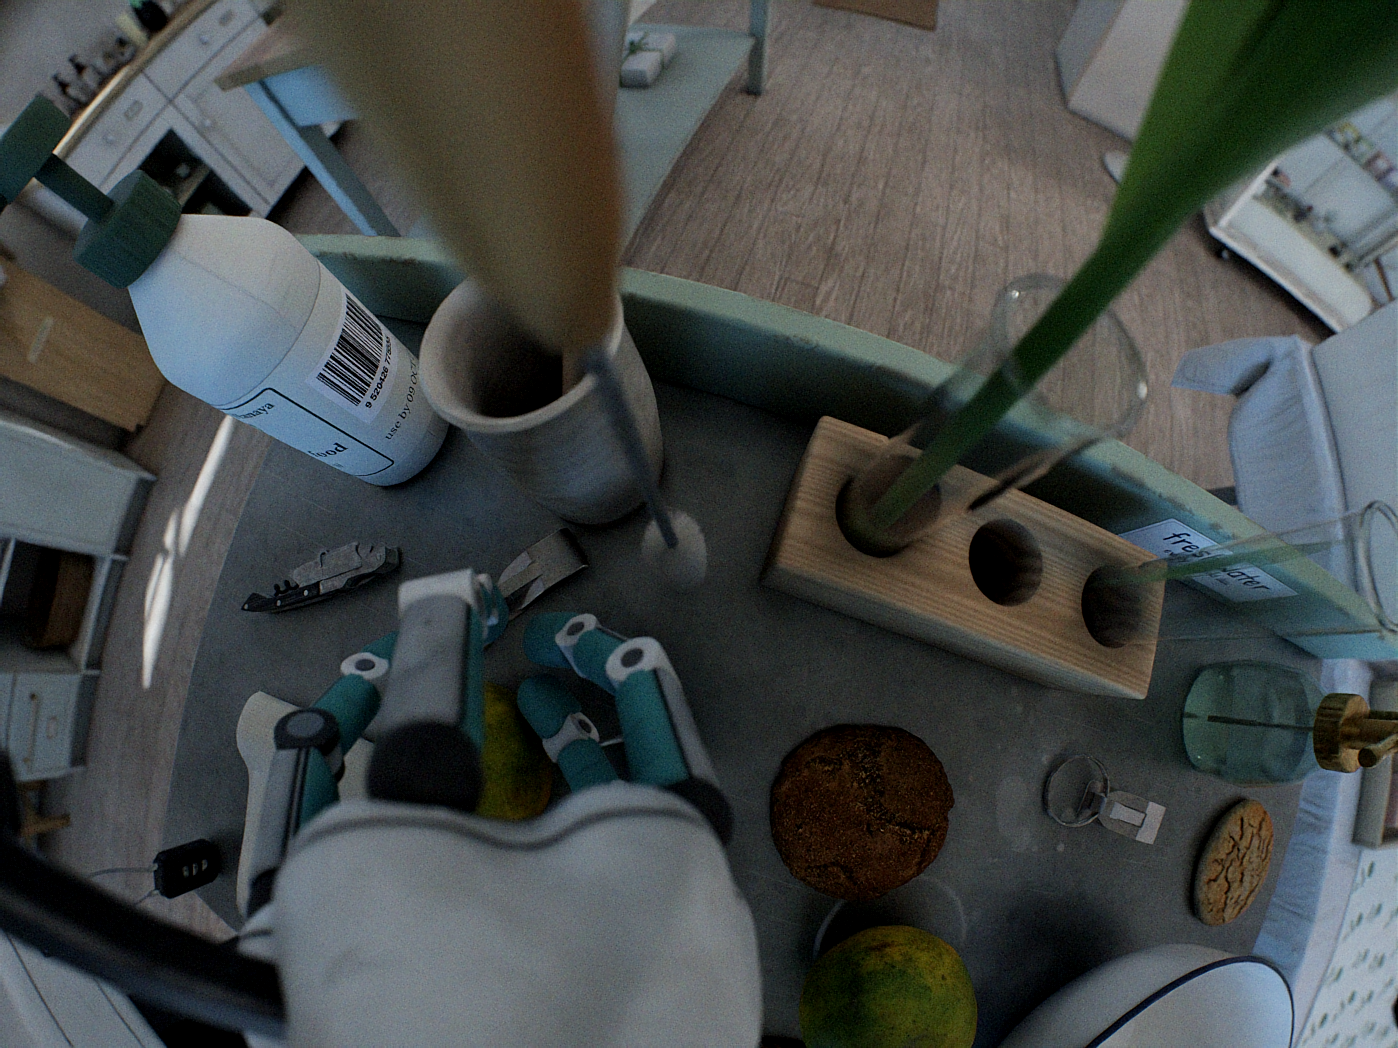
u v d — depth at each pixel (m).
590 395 0.126
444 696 0.072
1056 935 0.176
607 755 0.201
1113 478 0.158
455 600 0.097
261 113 1.010
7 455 0.659
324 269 0.144
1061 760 0.192
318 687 0.226
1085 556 0.152
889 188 1.174
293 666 0.229
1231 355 0.363
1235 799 0.176
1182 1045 0.132
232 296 0.108
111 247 0.073
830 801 0.191
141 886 0.942
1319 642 0.166
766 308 0.174
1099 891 0.178
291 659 0.230
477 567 0.231
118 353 1.068
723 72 1.033
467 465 0.241
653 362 0.226
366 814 0.052
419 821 0.053
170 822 0.216
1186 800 0.181
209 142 0.905
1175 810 0.181
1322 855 0.203
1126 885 0.177
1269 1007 0.099
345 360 0.159
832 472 0.164
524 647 0.166
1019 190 1.158
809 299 1.113
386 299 0.239
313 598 0.223
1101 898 0.177
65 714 0.941
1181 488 0.150
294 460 0.252
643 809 0.066
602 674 0.136
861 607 0.178
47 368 0.844
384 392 0.186
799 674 0.212
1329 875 0.192
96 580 1.056
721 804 0.088
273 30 0.428
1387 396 0.196
